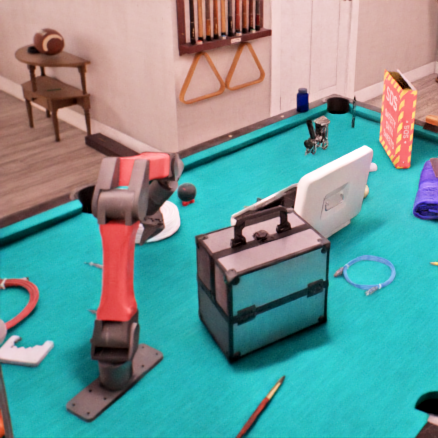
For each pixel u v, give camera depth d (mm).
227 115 3851
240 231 1323
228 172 2155
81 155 3837
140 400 1218
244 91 3919
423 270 1686
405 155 2257
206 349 1358
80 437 1131
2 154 3781
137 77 3653
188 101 3511
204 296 1379
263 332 1340
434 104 5139
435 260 1734
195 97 3597
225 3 3596
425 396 1287
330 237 1810
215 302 1316
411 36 5475
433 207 1919
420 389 1290
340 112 2899
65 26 4000
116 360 1212
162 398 1226
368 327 1458
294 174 2173
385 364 1350
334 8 4474
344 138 2500
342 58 4705
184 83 3468
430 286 1621
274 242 1358
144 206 1228
